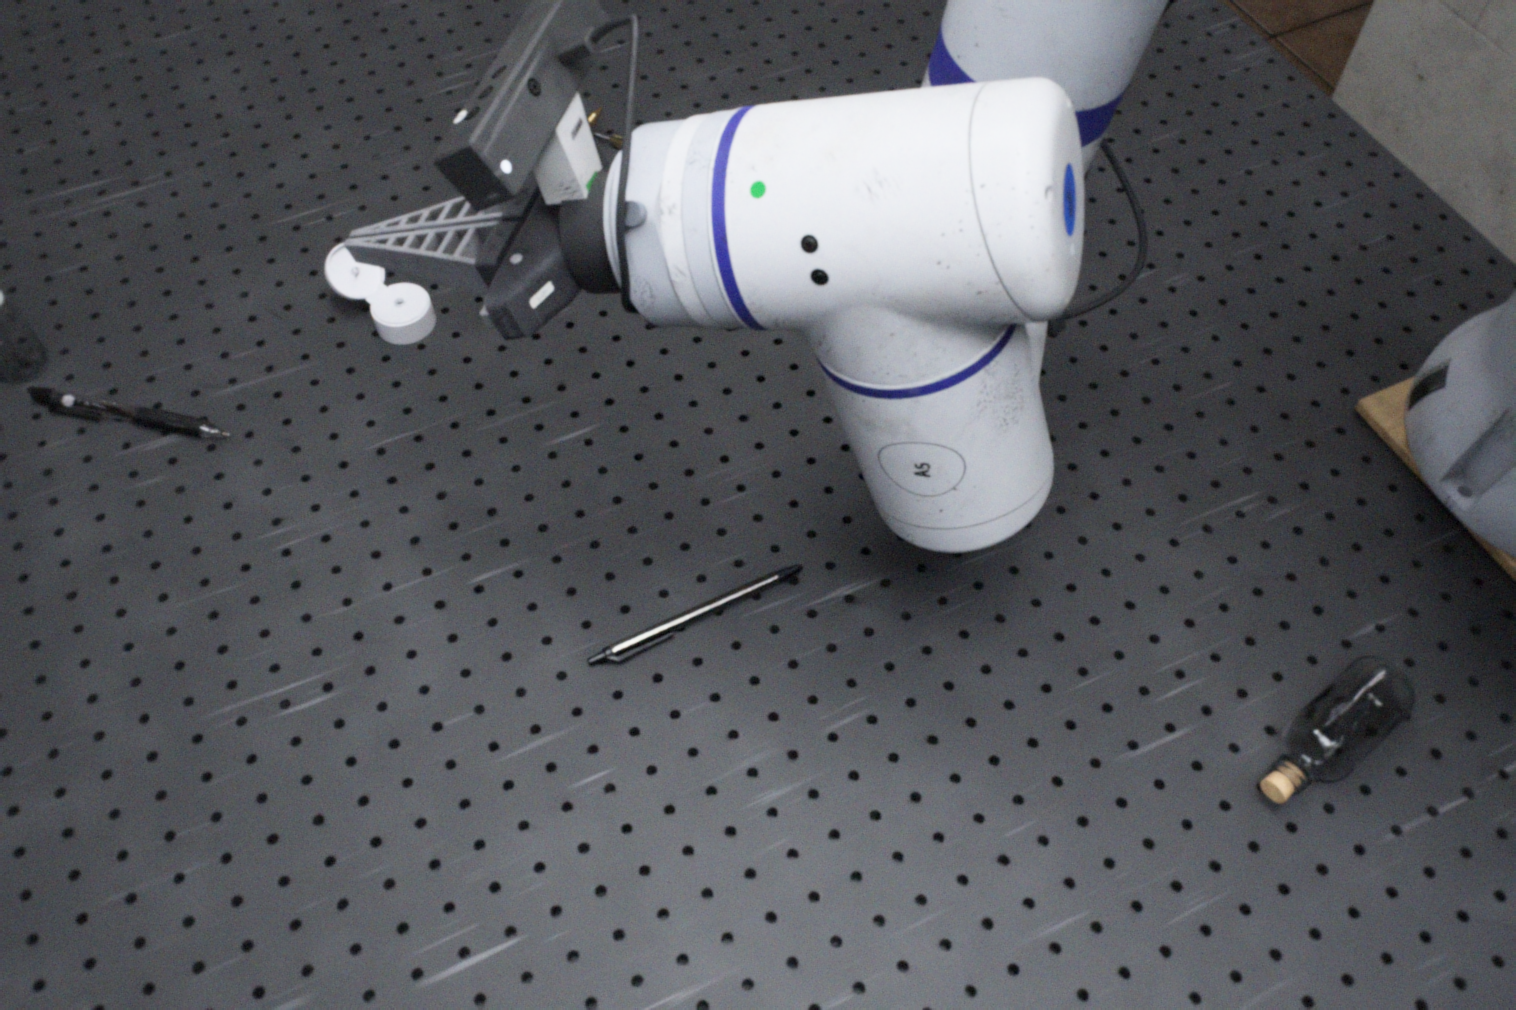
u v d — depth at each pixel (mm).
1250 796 709
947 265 517
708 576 791
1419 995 650
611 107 1039
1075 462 838
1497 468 779
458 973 658
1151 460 838
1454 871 685
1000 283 516
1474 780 714
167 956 664
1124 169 995
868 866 689
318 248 951
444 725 736
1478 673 751
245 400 870
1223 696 743
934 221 511
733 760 723
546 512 818
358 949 675
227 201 980
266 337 902
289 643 766
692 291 570
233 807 709
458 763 723
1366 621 771
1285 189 981
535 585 788
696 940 667
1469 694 743
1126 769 719
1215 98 1041
